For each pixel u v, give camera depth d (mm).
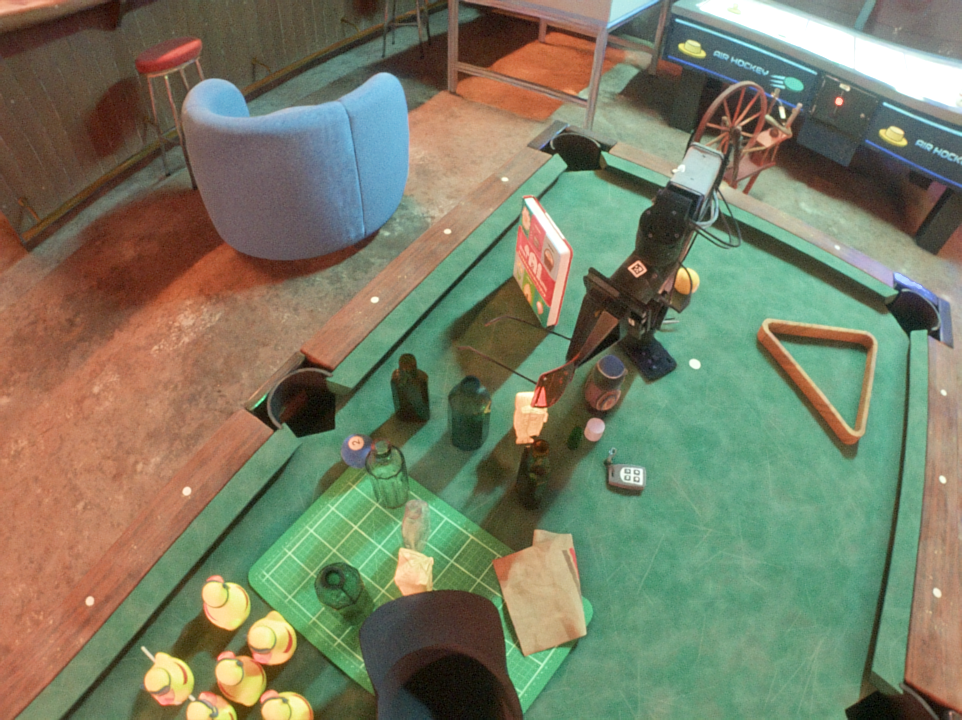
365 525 832
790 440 945
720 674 689
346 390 960
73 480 1614
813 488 881
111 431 1748
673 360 1042
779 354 1050
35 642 627
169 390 1871
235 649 698
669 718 653
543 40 3940
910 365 1023
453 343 1065
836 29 2842
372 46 3848
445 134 2972
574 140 1512
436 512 850
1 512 1506
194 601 736
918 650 651
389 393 990
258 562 783
